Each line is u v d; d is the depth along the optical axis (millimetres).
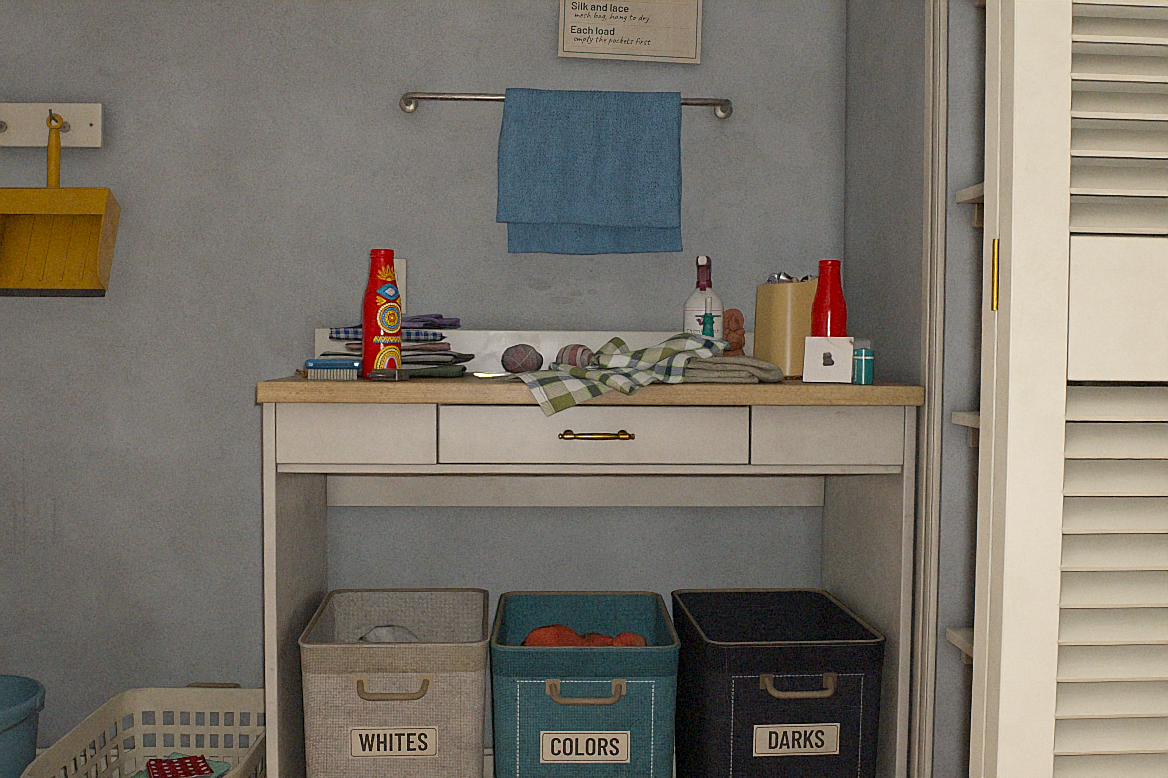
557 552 2442
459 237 2403
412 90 2385
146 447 2381
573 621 2308
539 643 2082
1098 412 935
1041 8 918
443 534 2426
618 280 2427
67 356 2364
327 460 1872
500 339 2379
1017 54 919
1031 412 931
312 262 2387
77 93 2344
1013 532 934
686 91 2420
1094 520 943
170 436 2383
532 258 2414
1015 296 927
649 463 1904
